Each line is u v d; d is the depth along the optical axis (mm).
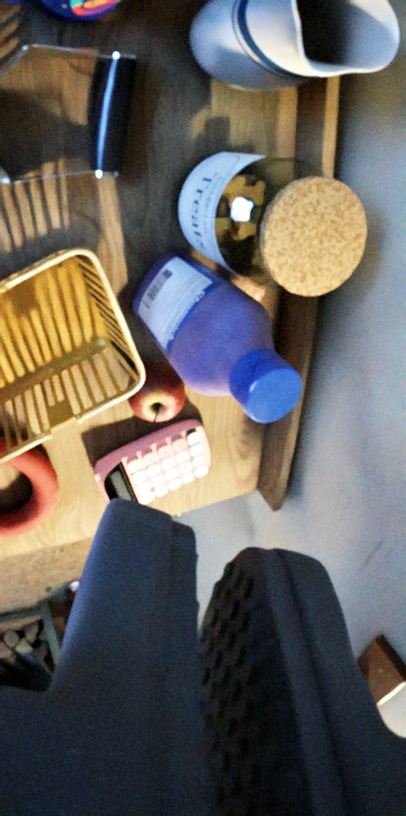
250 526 816
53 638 1667
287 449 561
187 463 534
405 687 436
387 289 377
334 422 508
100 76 273
